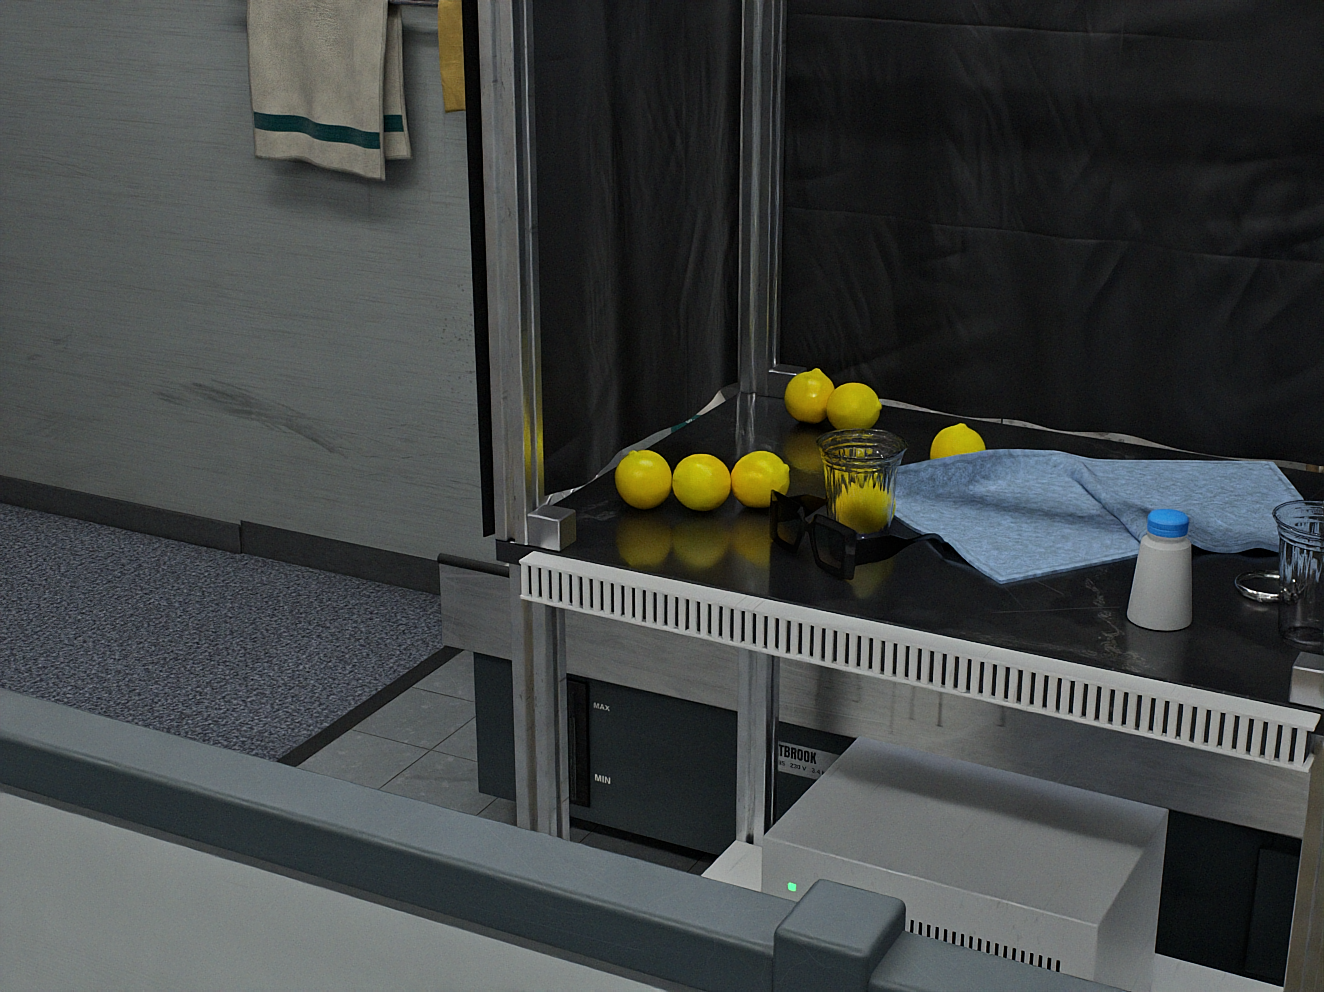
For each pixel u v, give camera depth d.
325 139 3.908
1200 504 2.220
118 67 4.217
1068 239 2.404
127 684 3.861
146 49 4.167
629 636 3.018
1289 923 2.688
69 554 4.486
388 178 3.987
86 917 0.985
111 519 4.637
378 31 3.784
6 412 4.701
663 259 2.417
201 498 4.499
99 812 0.955
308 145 3.951
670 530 2.169
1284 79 2.238
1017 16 2.358
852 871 2.268
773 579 2.041
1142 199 2.365
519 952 0.858
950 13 2.387
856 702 2.868
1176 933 2.795
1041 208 2.412
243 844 0.903
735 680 2.954
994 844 2.296
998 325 2.489
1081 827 2.332
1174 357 2.387
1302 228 2.282
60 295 4.502
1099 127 2.353
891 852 2.279
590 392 2.282
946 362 2.528
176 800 0.914
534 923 0.836
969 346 2.507
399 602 4.231
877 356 2.589
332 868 0.881
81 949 0.994
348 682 3.868
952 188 2.453
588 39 2.159
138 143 4.257
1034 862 2.259
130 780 0.924
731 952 0.792
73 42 4.252
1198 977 2.529
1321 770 1.788
